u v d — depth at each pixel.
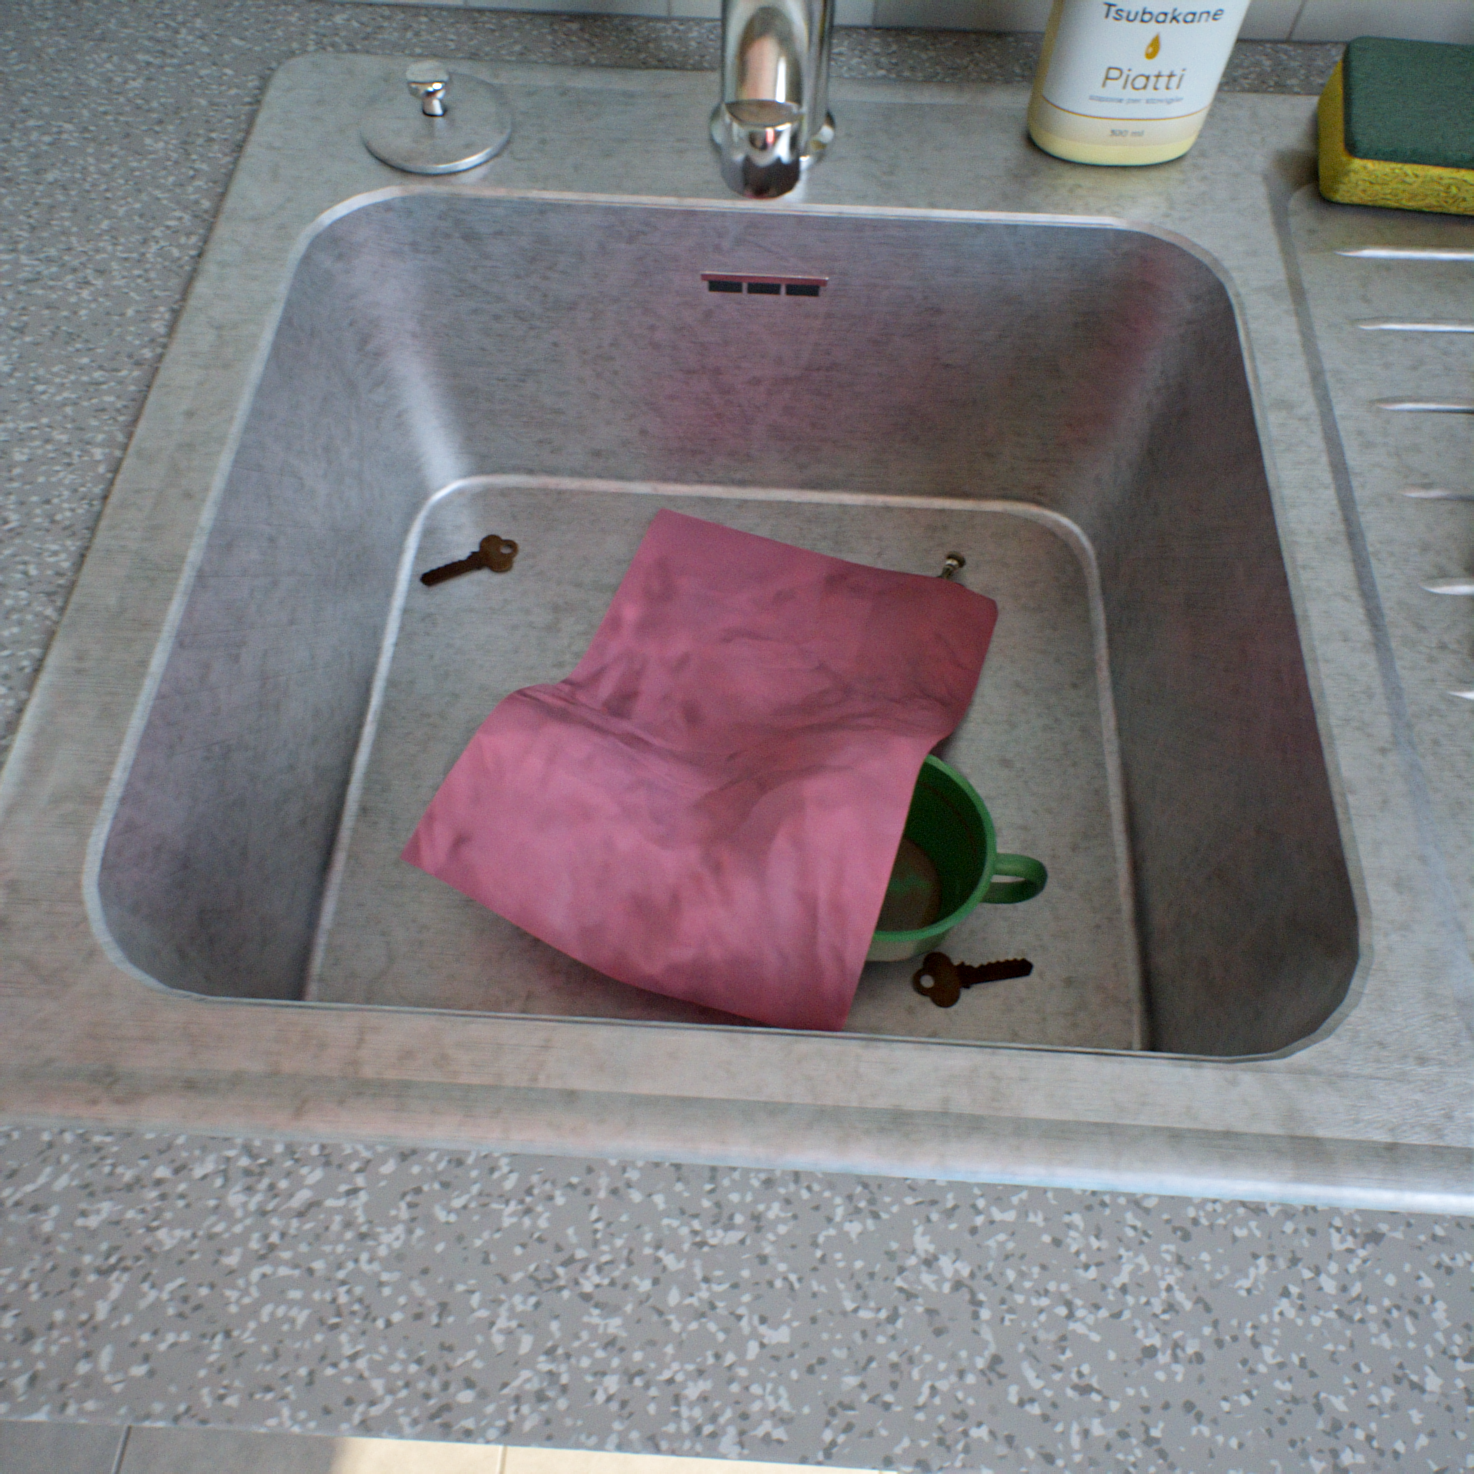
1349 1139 0.354
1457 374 0.512
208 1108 0.353
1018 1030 0.544
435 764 0.606
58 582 0.448
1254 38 0.614
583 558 0.669
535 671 0.633
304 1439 1.110
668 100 0.586
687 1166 0.350
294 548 0.534
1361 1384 0.326
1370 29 0.608
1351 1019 0.372
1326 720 0.424
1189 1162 0.349
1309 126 0.580
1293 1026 0.406
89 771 0.408
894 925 0.558
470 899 0.571
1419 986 0.377
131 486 0.465
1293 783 0.438
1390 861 0.397
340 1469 1.099
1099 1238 0.343
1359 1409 0.323
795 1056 0.364
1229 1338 0.331
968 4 0.607
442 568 0.661
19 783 0.403
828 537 0.678
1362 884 0.394
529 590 0.658
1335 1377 0.327
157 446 0.475
